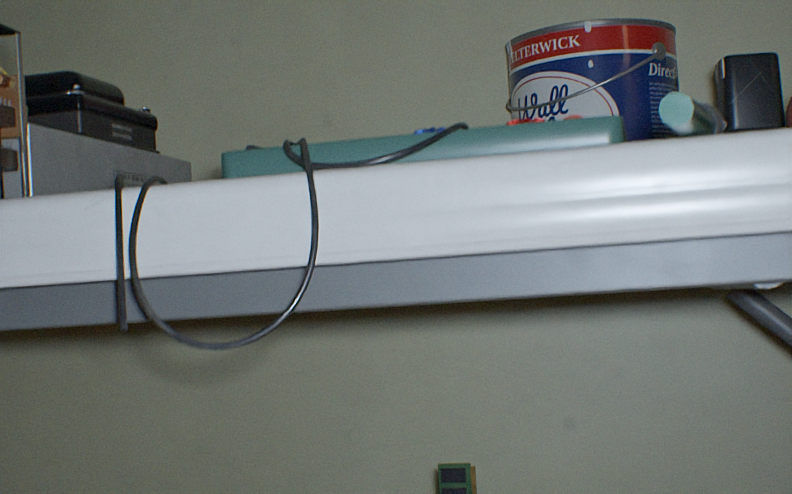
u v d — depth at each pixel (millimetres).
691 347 1277
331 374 1366
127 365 1424
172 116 1418
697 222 522
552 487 1306
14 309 647
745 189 518
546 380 1311
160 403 1413
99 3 1444
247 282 617
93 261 587
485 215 544
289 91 1386
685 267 568
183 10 1419
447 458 1334
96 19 1444
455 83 1342
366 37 1367
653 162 527
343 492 1360
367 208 556
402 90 1356
